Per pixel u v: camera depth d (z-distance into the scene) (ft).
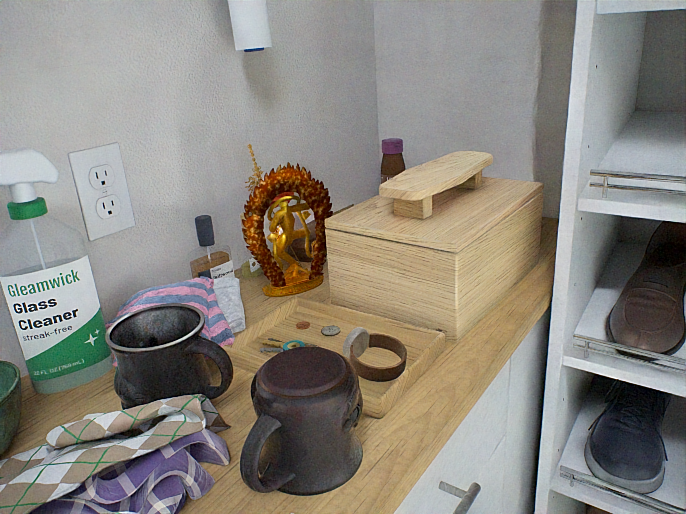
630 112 3.021
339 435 1.526
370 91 3.929
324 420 1.465
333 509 1.501
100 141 2.358
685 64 2.915
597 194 2.347
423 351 2.054
